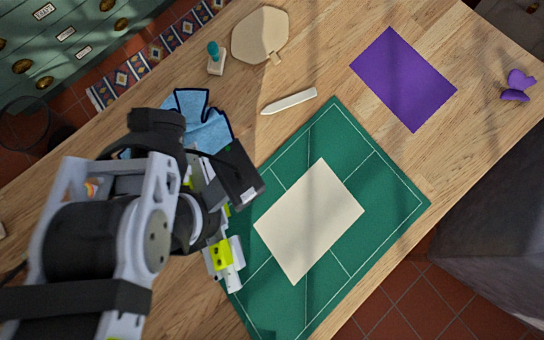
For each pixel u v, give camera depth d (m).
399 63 0.659
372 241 0.568
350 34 0.688
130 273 0.183
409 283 1.375
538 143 0.846
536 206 0.744
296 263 0.567
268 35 0.698
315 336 0.538
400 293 1.367
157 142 0.254
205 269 0.581
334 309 0.546
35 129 1.726
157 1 1.728
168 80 0.696
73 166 0.221
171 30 1.825
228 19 0.726
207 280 0.576
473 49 0.654
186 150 0.276
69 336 0.163
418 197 0.582
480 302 1.339
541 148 0.827
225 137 0.646
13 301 0.167
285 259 0.571
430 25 0.677
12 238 0.628
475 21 0.669
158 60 1.778
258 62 0.683
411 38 0.673
